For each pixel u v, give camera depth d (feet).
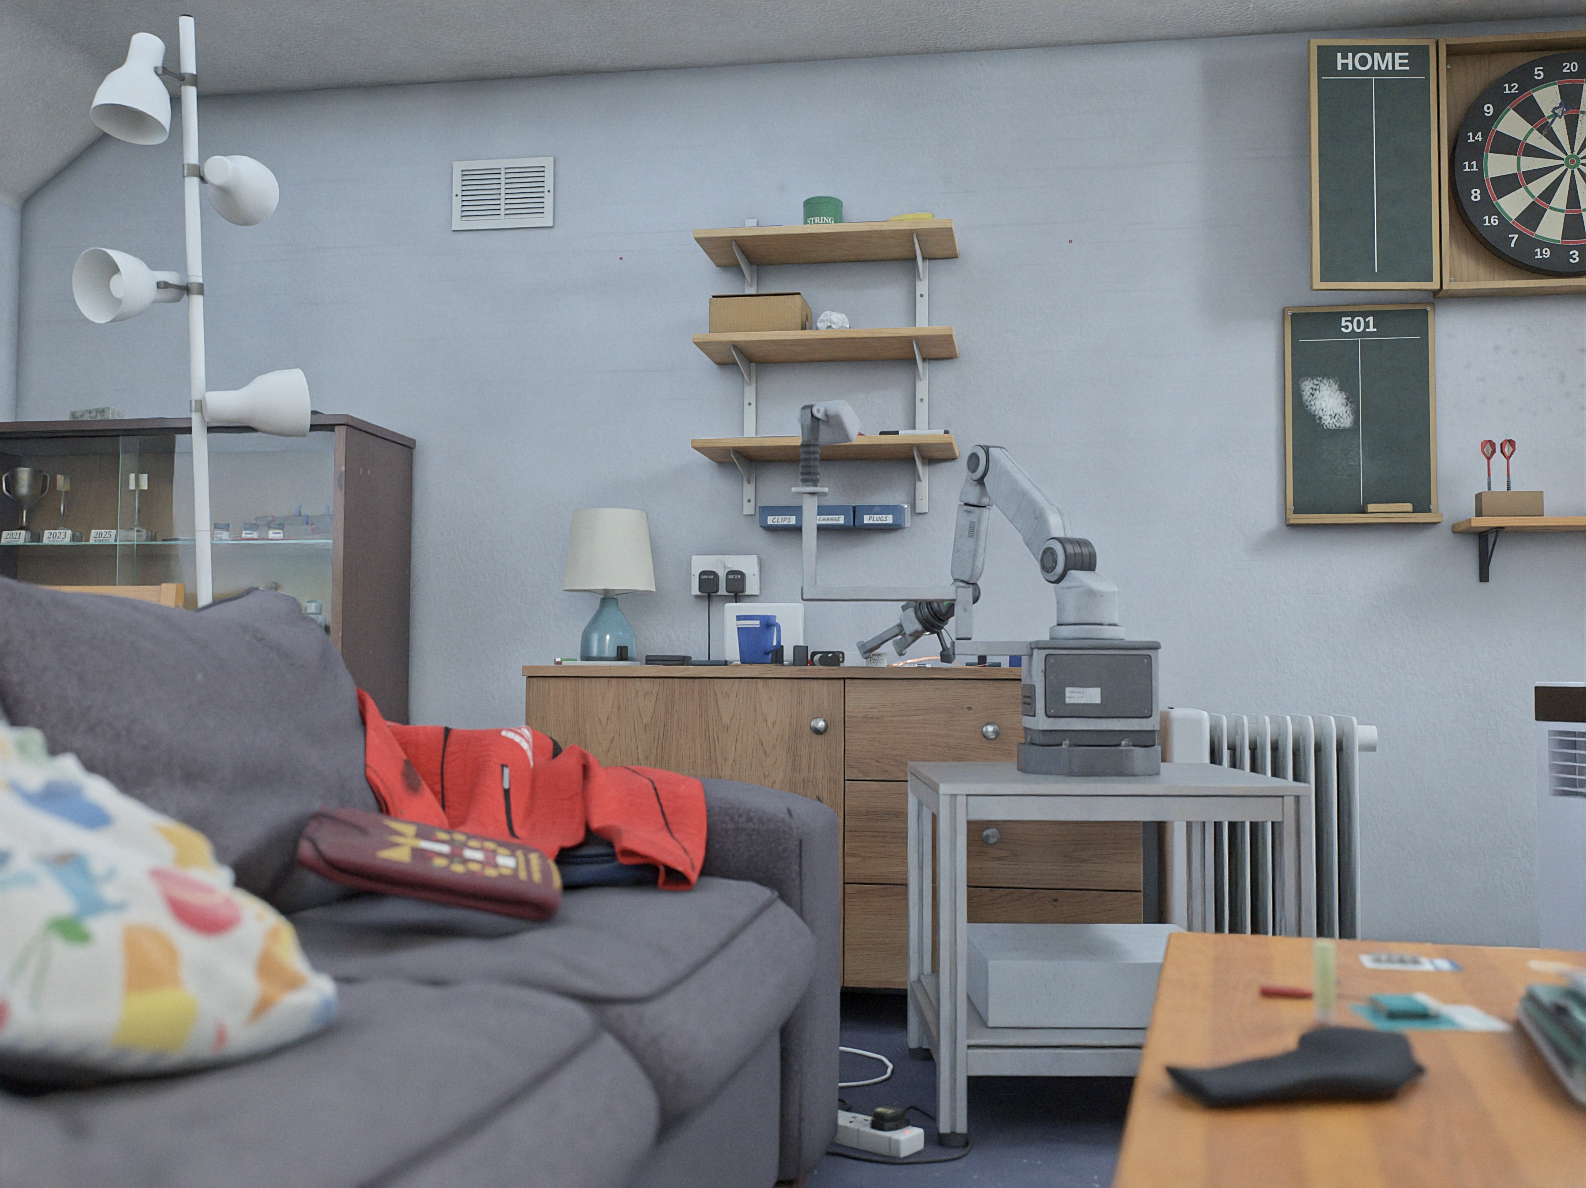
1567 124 10.314
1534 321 10.440
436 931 5.470
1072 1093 8.351
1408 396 10.508
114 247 12.162
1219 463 10.723
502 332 11.611
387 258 11.790
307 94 11.965
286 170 11.961
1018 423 10.960
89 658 5.115
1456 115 10.551
